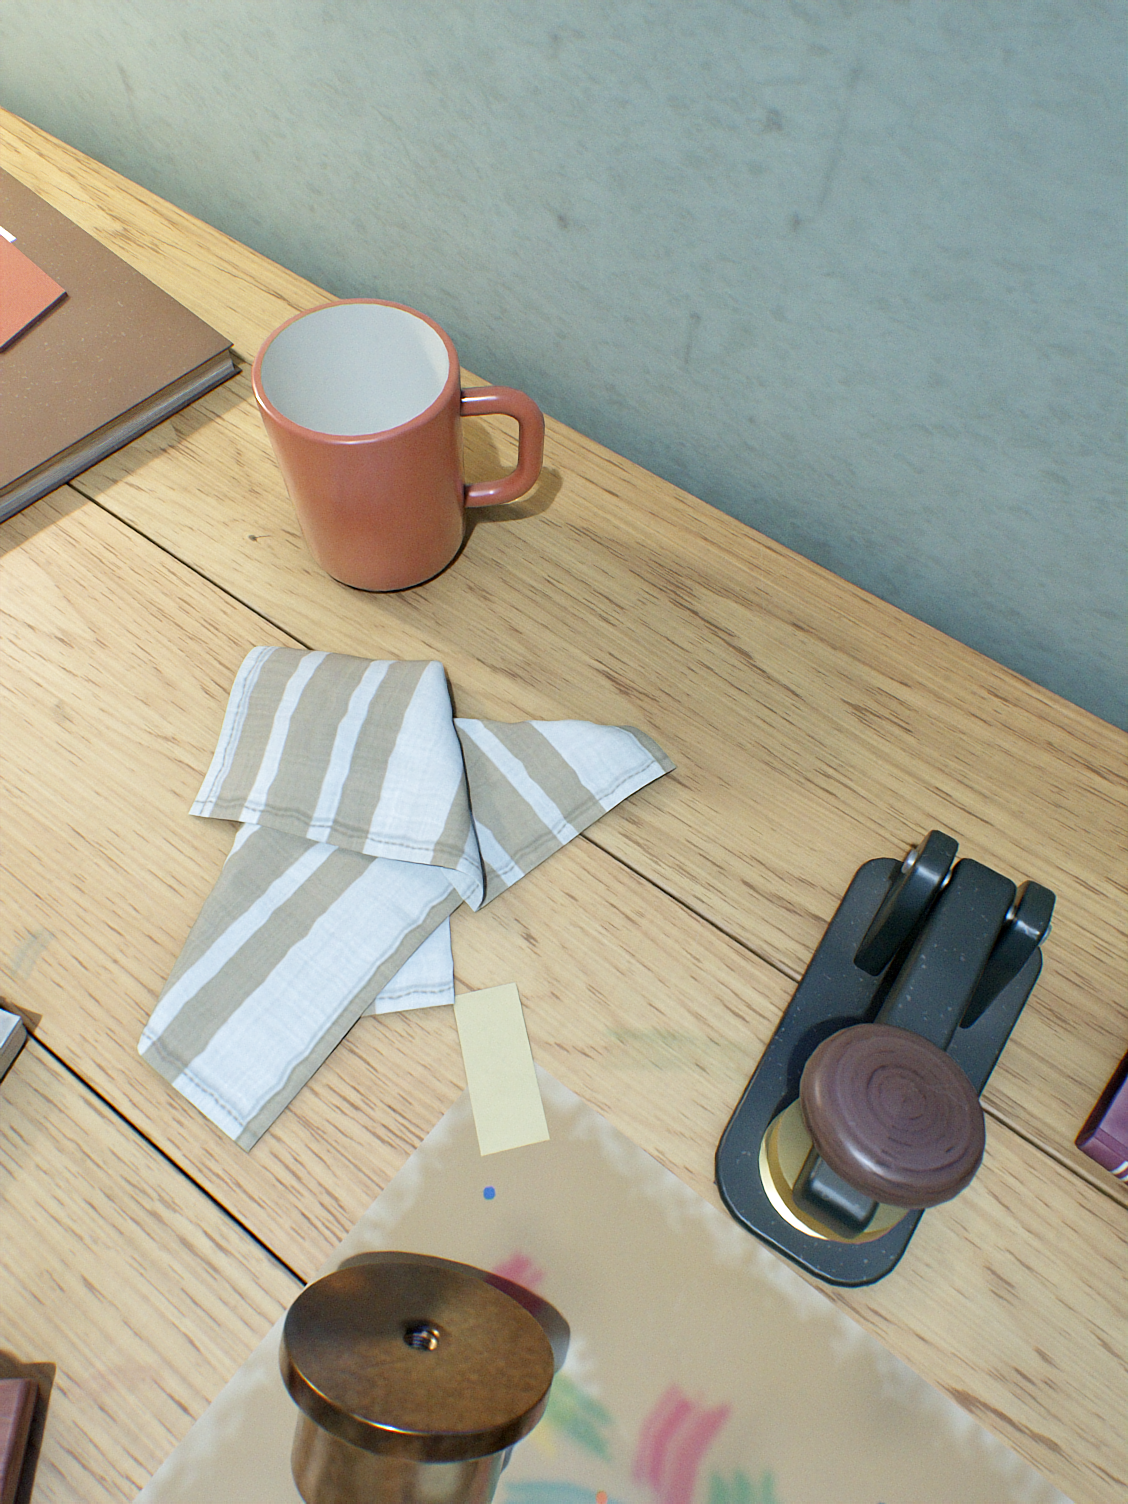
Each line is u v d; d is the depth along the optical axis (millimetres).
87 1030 359
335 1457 258
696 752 412
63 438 465
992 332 354
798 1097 344
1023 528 401
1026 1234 332
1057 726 420
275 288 538
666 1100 349
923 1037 284
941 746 415
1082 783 408
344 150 483
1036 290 336
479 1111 346
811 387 415
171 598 445
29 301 502
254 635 436
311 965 366
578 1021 361
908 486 420
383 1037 358
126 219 561
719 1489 299
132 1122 346
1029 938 326
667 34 351
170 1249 327
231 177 549
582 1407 308
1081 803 403
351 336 413
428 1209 332
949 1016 307
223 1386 311
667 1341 316
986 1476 302
